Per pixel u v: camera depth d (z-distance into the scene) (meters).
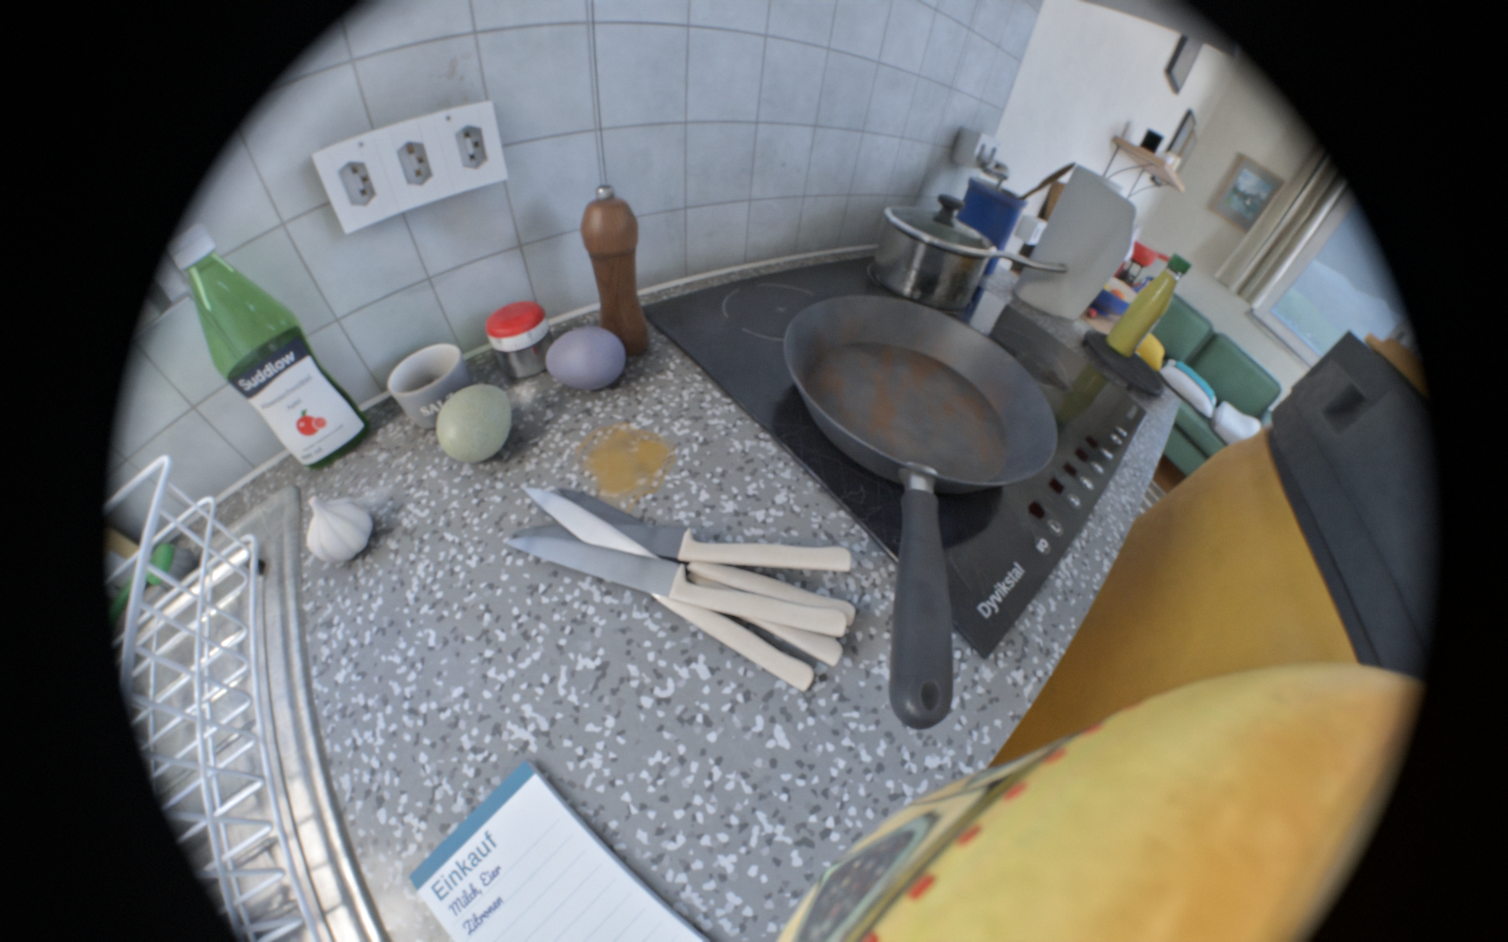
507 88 0.213
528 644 0.235
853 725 0.235
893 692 0.165
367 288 0.254
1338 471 0.265
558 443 0.324
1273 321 1.439
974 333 0.416
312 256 0.200
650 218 0.399
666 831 0.192
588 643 0.242
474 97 0.202
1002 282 0.682
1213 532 0.466
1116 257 0.488
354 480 0.277
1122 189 0.427
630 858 0.181
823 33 0.307
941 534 0.313
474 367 0.368
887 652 0.263
